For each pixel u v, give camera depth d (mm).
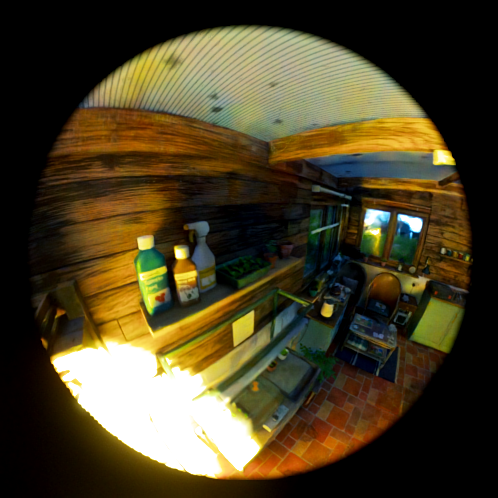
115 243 428
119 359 478
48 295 258
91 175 326
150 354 584
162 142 426
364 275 2484
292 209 1133
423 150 332
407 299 1930
